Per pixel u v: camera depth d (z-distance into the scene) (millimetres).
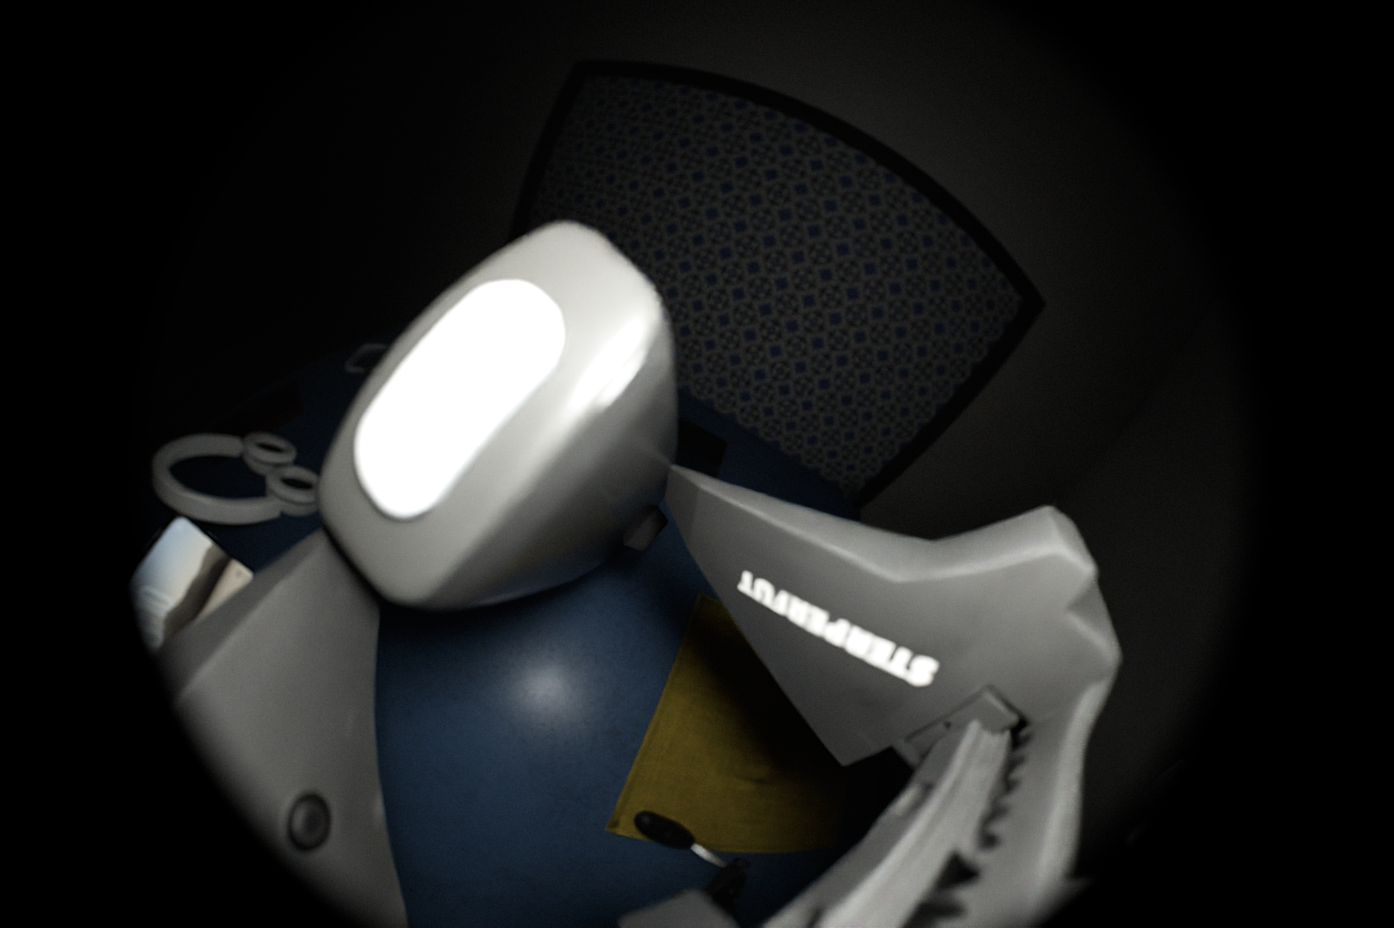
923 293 401
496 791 108
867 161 294
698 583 350
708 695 252
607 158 398
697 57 265
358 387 266
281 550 103
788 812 166
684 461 497
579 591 278
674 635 289
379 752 74
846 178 329
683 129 338
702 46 239
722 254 483
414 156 438
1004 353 368
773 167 355
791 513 51
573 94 287
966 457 664
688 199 431
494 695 169
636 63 226
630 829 124
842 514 622
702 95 282
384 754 76
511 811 100
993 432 593
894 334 466
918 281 392
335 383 241
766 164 355
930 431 514
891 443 589
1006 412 548
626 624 276
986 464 648
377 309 960
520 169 510
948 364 452
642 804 147
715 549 61
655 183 422
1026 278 266
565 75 305
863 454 627
